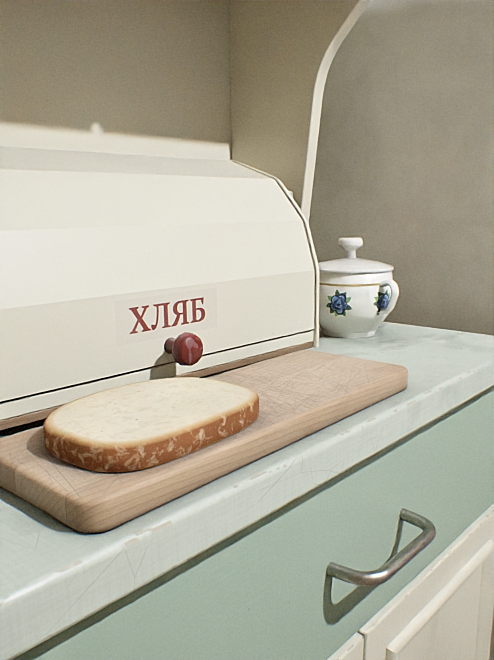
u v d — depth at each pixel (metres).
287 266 0.515
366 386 0.398
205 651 0.311
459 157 0.697
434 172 0.720
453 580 0.557
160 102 0.704
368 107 0.765
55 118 0.610
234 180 0.517
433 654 0.548
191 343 0.414
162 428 0.285
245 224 0.489
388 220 0.771
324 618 0.396
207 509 0.277
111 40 0.646
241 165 0.585
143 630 0.277
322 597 0.391
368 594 0.438
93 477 0.265
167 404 0.321
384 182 0.766
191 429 0.288
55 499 0.255
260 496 0.305
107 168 0.444
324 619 0.396
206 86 0.753
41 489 0.262
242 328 0.483
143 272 0.412
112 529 0.252
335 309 0.606
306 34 0.695
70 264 0.376
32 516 0.264
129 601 0.269
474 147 0.684
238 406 0.317
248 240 0.488
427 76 0.707
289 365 0.453
